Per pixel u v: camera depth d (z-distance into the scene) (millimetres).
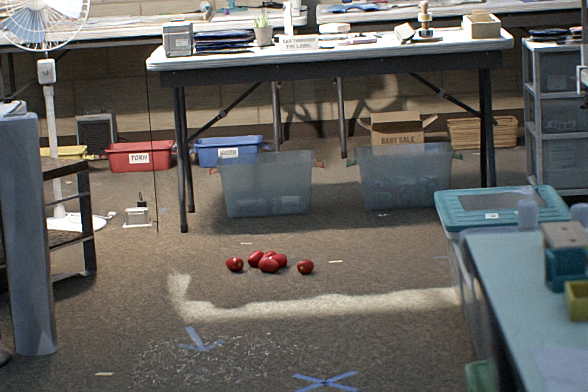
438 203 5590
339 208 7330
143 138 9310
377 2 8886
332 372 4955
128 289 6136
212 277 6231
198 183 8162
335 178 8044
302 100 9228
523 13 8357
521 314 2681
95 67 9249
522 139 8780
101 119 9006
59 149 8782
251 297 5897
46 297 5335
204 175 8369
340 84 8630
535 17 8358
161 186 8150
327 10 8516
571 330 2573
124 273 6391
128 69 9241
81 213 6398
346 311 5624
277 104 8646
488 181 7707
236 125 9272
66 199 6244
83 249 6862
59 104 9300
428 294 5771
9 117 5226
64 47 8503
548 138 6924
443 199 5671
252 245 6720
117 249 6818
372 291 5864
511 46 6765
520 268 2980
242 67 6862
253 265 6341
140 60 9228
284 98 9231
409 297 5749
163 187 8120
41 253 5304
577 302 2611
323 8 8654
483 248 3152
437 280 5955
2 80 8716
